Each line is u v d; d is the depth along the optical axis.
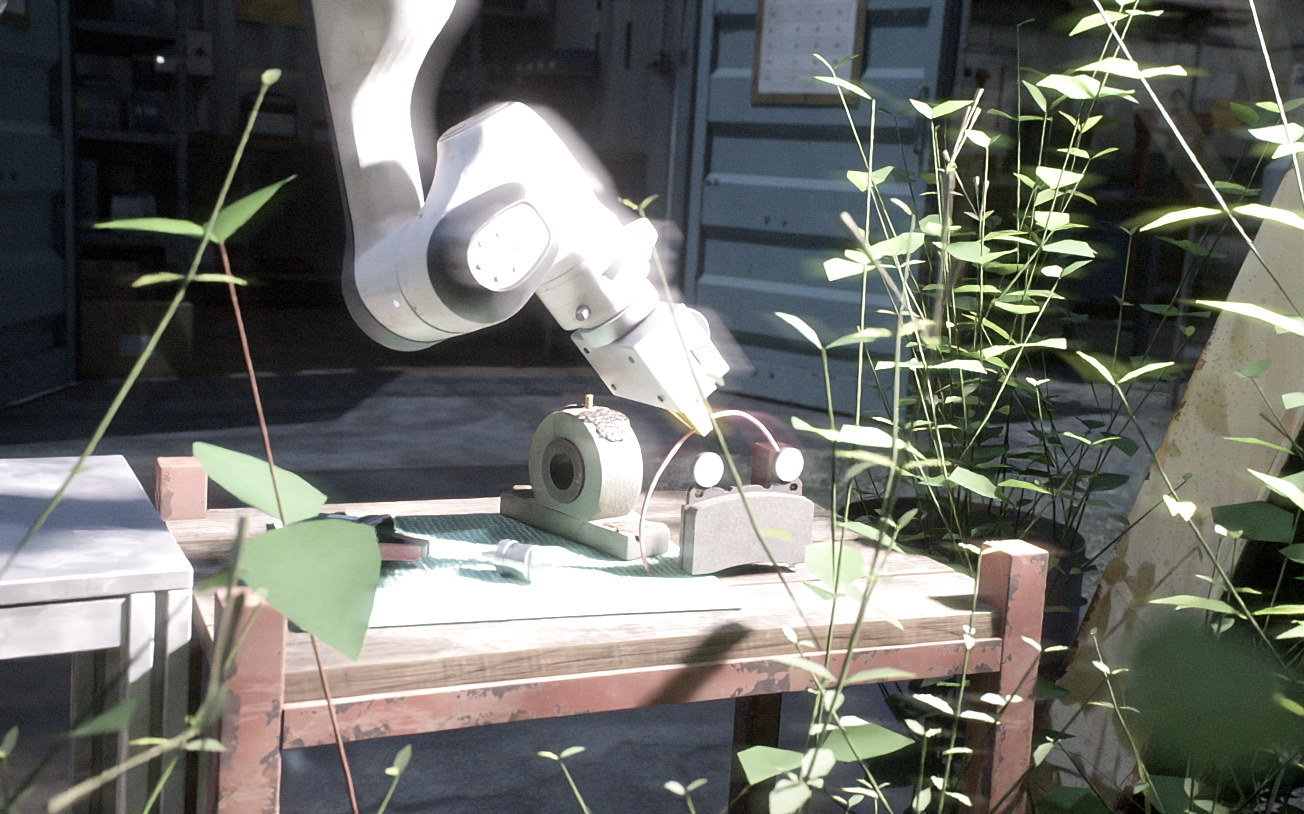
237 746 0.945
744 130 5.684
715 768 2.180
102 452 4.064
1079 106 10.069
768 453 1.562
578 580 1.182
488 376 5.850
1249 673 0.163
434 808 1.997
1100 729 1.564
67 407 4.678
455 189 1.060
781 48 5.489
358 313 1.132
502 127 1.076
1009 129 10.059
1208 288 10.533
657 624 1.098
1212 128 10.319
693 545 1.200
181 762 1.048
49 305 4.811
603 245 1.115
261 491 0.901
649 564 1.242
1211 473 1.466
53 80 4.807
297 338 6.612
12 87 4.567
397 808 1.991
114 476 1.282
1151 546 1.511
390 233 1.106
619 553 1.248
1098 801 1.353
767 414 5.393
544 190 1.089
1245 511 1.309
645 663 1.066
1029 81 10.105
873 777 1.648
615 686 1.052
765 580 1.235
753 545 1.232
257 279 8.170
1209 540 1.474
